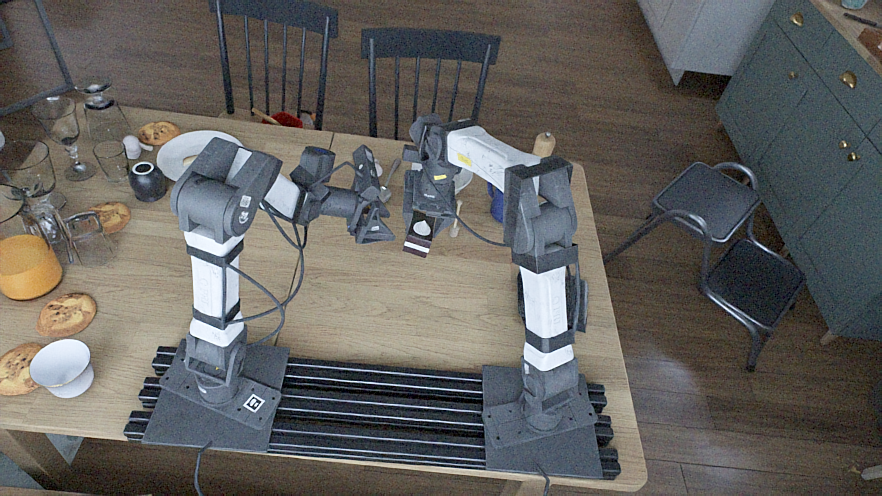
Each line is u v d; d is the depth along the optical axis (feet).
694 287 7.733
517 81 10.897
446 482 5.589
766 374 6.885
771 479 5.980
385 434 3.154
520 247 2.696
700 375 6.771
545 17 12.935
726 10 10.334
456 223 4.355
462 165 3.099
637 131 10.175
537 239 2.645
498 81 10.821
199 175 2.484
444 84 10.541
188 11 11.343
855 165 6.890
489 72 11.012
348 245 4.256
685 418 6.358
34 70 9.447
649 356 6.877
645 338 7.055
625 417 3.535
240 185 2.427
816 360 7.113
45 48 9.917
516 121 9.975
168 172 4.497
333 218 4.431
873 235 6.540
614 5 13.801
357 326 3.776
